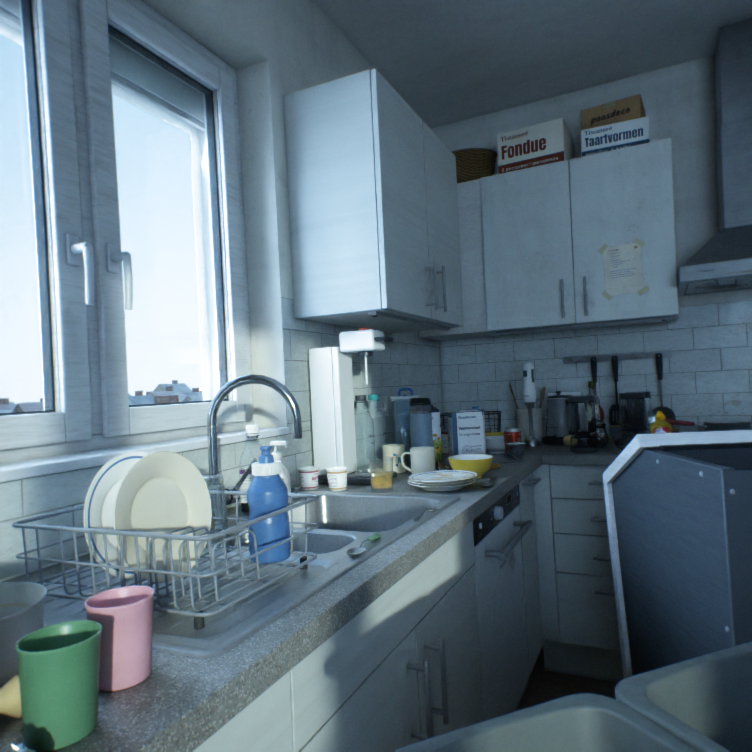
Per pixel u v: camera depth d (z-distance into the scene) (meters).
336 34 2.316
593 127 2.671
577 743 0.623
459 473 1.798
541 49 2.554
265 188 1.896
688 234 2.735
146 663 0.658
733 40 2.462
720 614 1.193
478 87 2.842
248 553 1.131
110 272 1.416
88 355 1.351
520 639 2.060
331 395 1.916
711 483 1.194
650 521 1.487
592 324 2.646
